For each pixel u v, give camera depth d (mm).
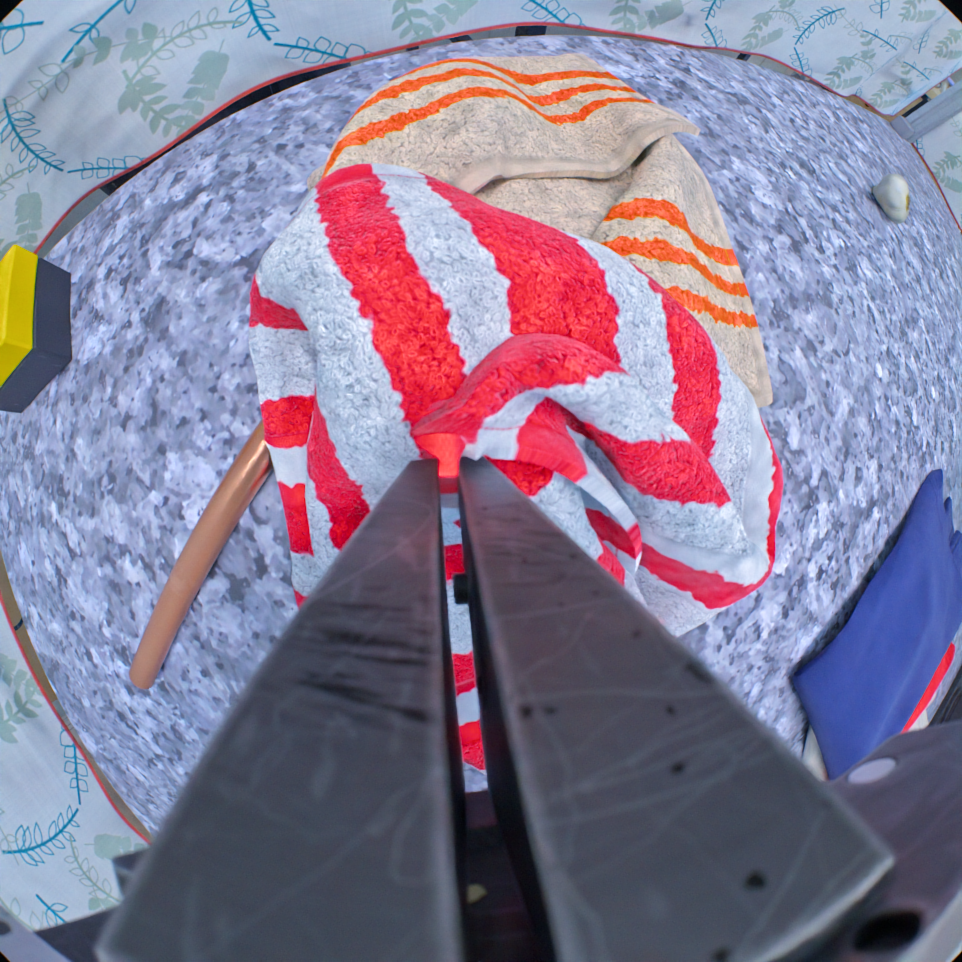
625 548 119
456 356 96
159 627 133
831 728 146
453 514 101
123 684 146
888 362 171
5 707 98
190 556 133
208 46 85
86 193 126
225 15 71
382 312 88
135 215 135
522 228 91
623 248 118
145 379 142
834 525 170
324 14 97
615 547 123
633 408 84
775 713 173
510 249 89
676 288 121
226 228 142
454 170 110
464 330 94
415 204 91
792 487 166
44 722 124
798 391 165
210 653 149
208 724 150
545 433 90
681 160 120
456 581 69
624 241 118
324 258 84
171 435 145
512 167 122
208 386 145
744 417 119
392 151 104
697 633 165
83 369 138
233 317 145
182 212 139
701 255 138
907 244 174
